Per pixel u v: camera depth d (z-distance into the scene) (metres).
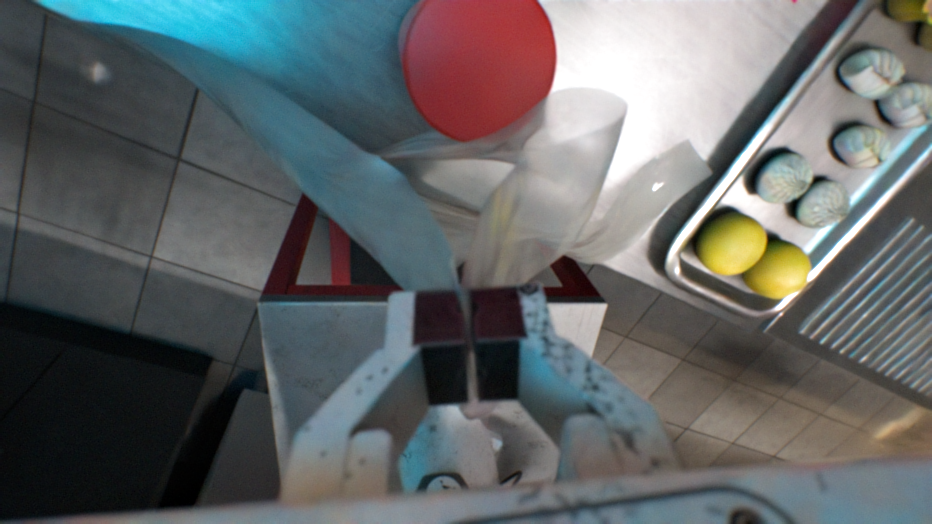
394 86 0.339
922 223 0.526
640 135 0.388
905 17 0.355
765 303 0.491
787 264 0.434
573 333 0.543
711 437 2.133
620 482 0.053
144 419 1.156
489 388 0.090
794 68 0.380
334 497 0.060
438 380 0.088
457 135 0.173
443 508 0.051
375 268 1.065
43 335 1.271
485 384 0.089
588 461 0.062
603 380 0.073
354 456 0.064
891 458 0.054
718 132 0.398
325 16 0.311
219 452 1.268
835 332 0.590
